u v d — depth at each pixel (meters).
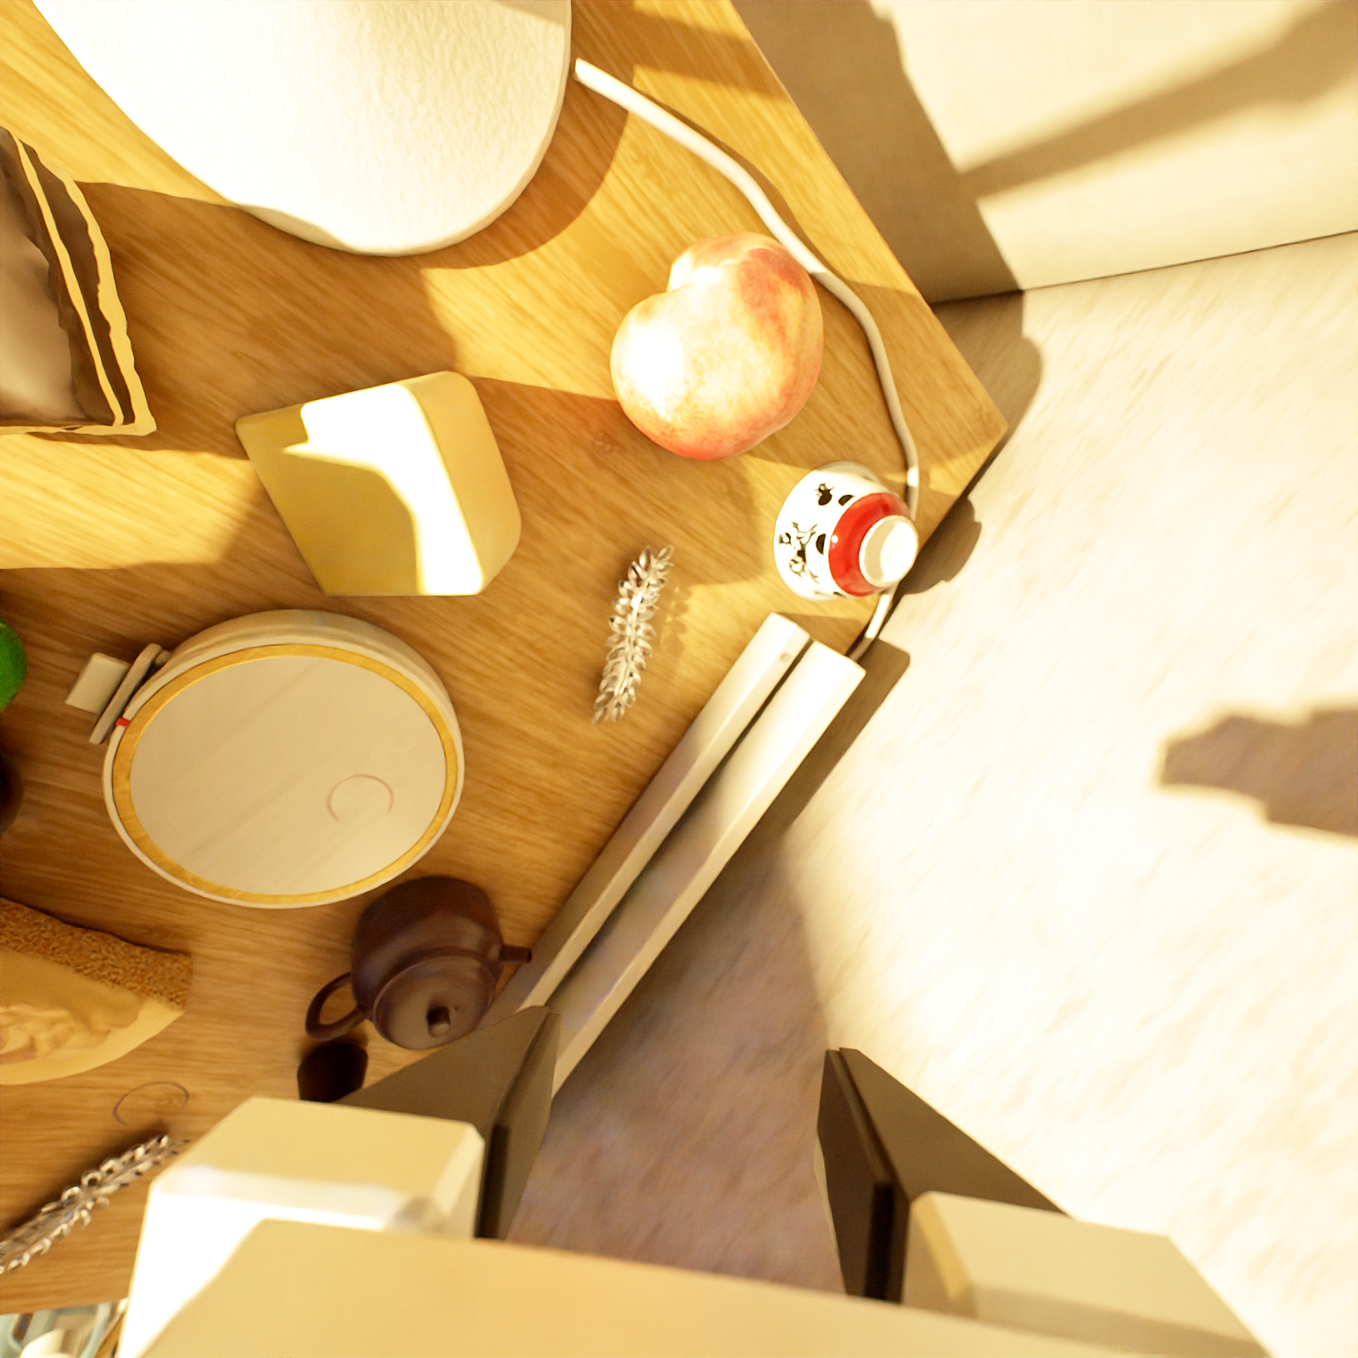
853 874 0.382
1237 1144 0.229
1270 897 0.249
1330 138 0.310
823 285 0.342
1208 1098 0.238
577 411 0.318
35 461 0.248
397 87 0.233
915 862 0.358
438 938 0.348
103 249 0.218
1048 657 0.354
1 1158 0.348
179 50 0.213
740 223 0.314
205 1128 0.389
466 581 0.262
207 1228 0.053
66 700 0.263
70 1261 0.388
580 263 0.294
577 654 0.367
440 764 0.315
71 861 0.305
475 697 0.353
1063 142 0.379
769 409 0.275
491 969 0.367
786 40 0.432
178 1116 0.379
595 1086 0.456
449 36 0.234
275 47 0.218
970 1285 0.053
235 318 0.254
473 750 0.365
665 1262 0.361
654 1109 0.411
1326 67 0.291
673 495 0.354
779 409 0.278
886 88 0.417
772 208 0.311
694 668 0.402
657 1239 0.370
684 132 0.280
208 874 0.291
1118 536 0.355
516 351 0.297
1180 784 0.284
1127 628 0.330
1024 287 0.489
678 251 0.308
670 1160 0.386
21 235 0.190
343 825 0.307
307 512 0.274
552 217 0.283
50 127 0.221
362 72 0.228
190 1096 0.377
